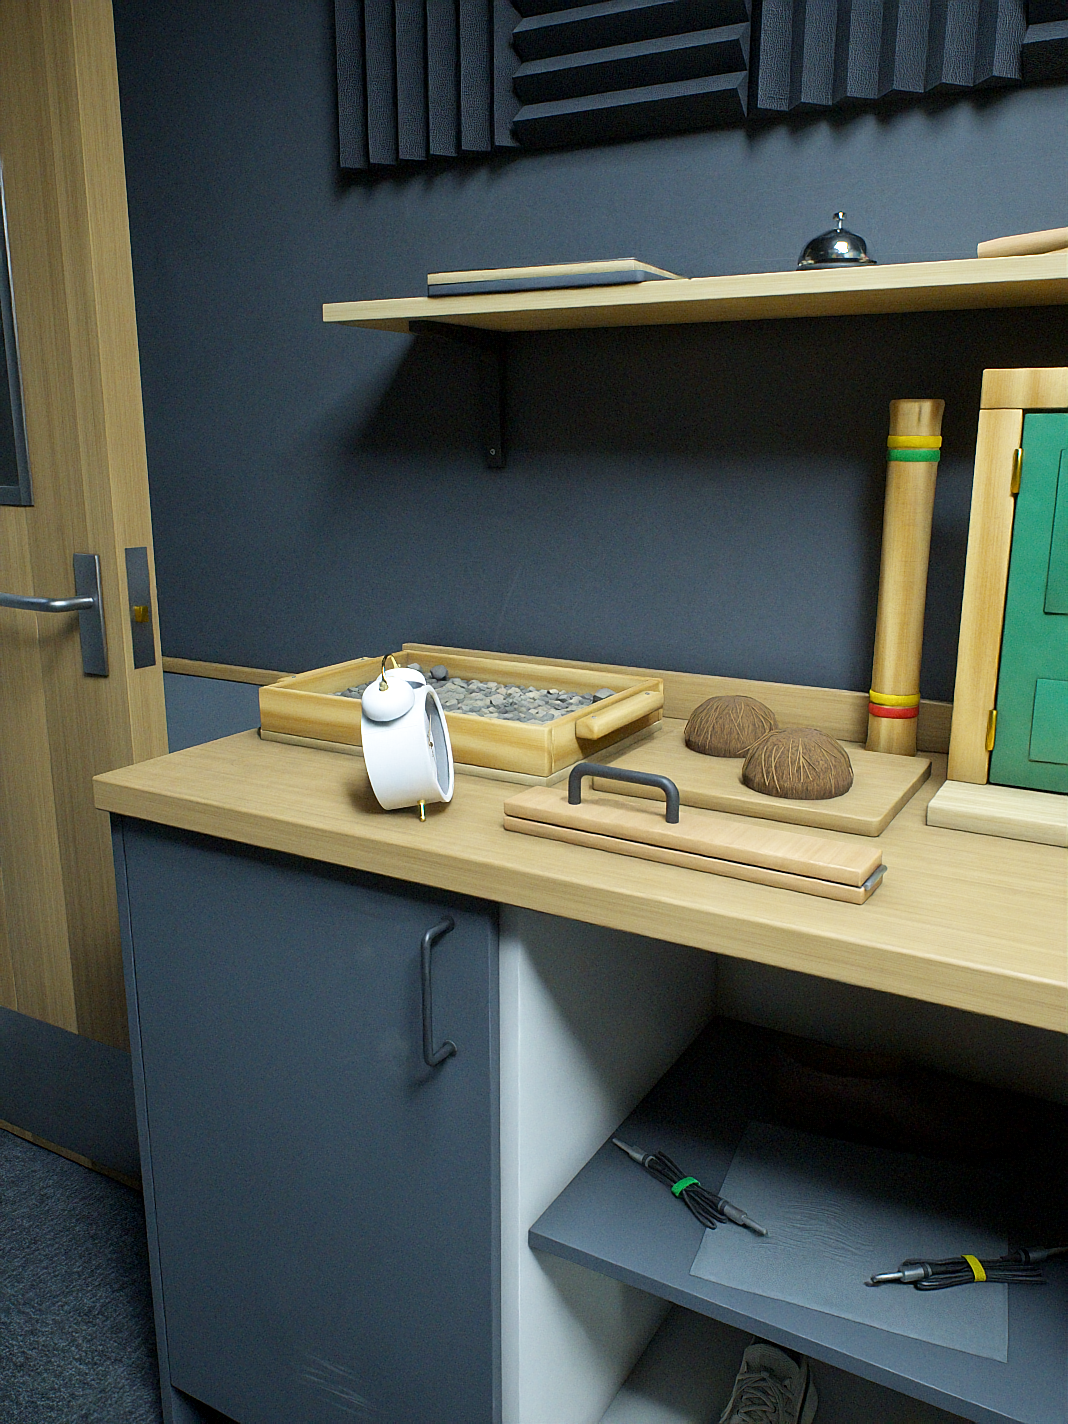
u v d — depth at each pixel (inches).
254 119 66.65
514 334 61.12
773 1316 40.44
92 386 63.97
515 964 41.75
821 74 50.04
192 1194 52.81
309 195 65.82
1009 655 43.89
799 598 56.31
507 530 63.78
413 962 43.14
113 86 61.77
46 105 61.40
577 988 46.23
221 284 70.34
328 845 43.02
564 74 55.27
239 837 45.33
